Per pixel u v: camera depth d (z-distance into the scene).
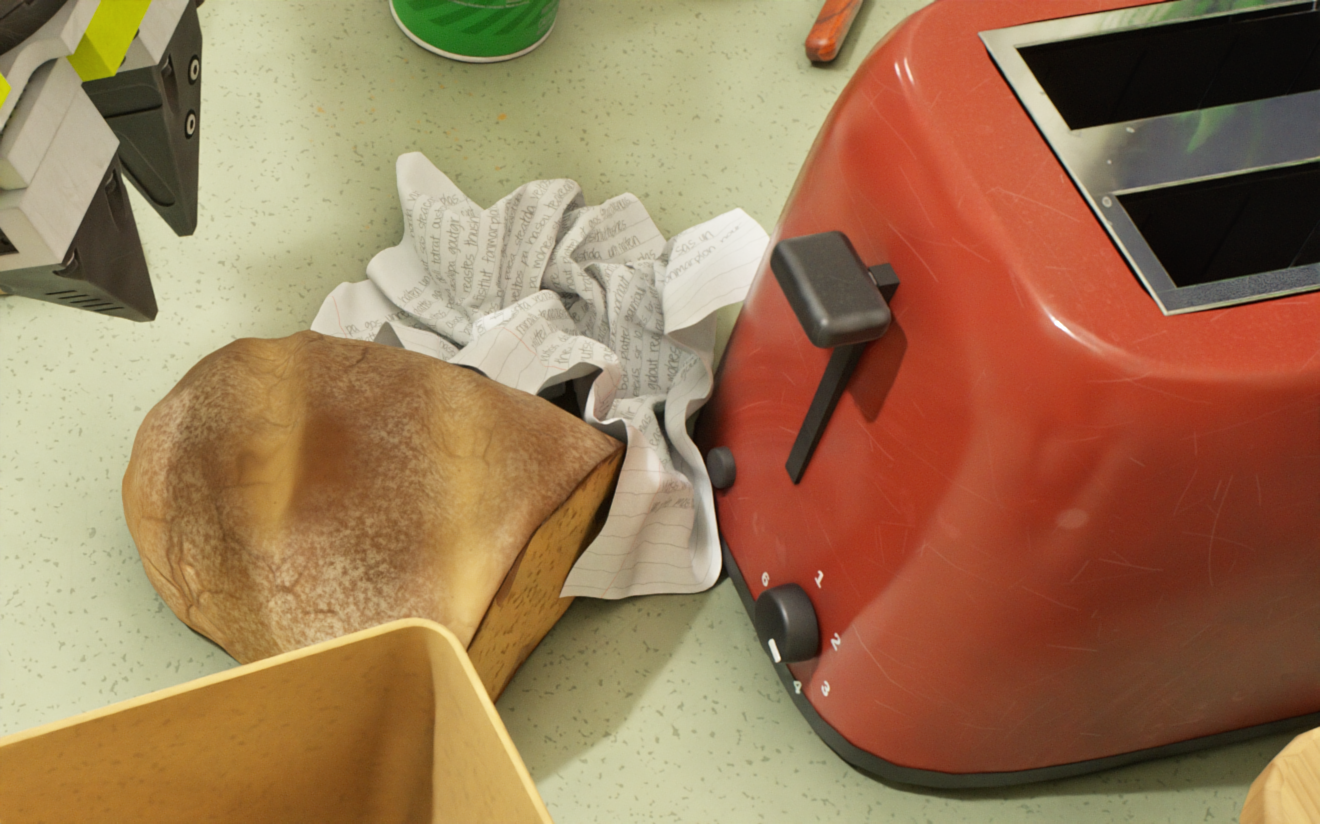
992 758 0.667
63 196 0.556
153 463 0.688
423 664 0.292
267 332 0.788
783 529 0.680
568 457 0.655
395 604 0.641
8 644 0.709
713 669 0.713
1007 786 0.691
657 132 0.853
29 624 0.714
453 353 0.755
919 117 0.590
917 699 0.649
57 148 0.554
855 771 0.693
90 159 0.565
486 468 0.652
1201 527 0.579
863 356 0.617
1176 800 0.691
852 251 0.597
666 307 0.729
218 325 0.789
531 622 0.688
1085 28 0.609
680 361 0.776
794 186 0.655
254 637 0.674
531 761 0.691
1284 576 0.610
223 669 0.706
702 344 0.732
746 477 0.699
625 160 0.844
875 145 0.602
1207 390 0.542
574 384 0.753
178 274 0.803
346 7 0.888
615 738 0.697
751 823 0.681
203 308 0.794
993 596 0.605
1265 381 0.542
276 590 0.657
